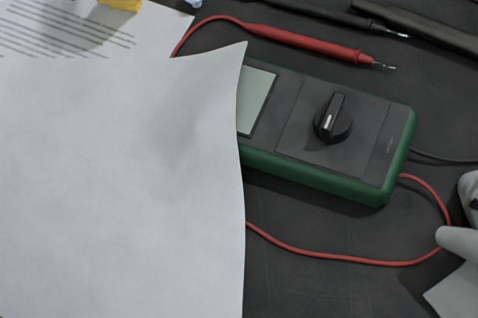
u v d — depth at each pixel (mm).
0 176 756
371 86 761
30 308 707
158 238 722
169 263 712
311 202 723
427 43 773
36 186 749
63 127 769
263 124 721
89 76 787
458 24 778
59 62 796
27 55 803
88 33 807
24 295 711
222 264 708
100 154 756
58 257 722
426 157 730
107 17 812
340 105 695
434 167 726
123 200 737
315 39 774
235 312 692
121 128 764
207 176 724
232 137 717
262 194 730
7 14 824
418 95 754
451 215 709
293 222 718
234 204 719
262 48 785
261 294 696
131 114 768
